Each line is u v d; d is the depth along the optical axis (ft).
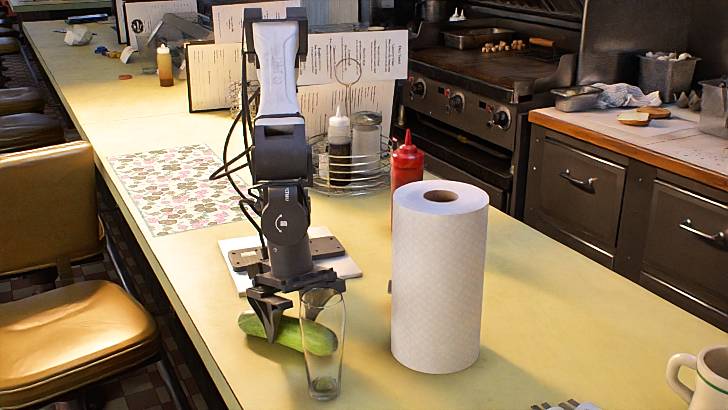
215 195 5.175
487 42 10.580
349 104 5.211
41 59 10.575
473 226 2.918
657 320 3.544
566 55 8.136
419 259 2.960
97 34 12.519
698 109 7.845
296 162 3.048
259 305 3.201
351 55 5.090
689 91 8.771
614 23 8.204
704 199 6.146
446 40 10.672
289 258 3.091
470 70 9.096
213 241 4.442
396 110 10.930
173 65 9.231
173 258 4.222
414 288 3.021
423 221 2.890
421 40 10.699
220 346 3.349
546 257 4.208
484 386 3.052
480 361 3.224
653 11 8.422
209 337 3.421
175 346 8.928
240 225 4.672
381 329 3.480
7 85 23.130
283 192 2.855
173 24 10.129
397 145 10.638
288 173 3.072
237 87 7.408
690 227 6.325
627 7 8.215
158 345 5.313
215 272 4.051
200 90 7.293
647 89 8.334
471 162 8.883
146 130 6.792
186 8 10.987
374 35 5.082
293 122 3.111
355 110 5.595
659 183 6.544
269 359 3.248
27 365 4.814
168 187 5.330
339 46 5.045
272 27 3.339
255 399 2.978
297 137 3.076
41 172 5.624
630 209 6.953
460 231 2.896
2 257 5.562
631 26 8.340
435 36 10.787
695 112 7.828
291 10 3.379
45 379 4.748
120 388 8.133
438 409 2.911
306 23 3.369
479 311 3.142
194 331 3.551
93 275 10.725
